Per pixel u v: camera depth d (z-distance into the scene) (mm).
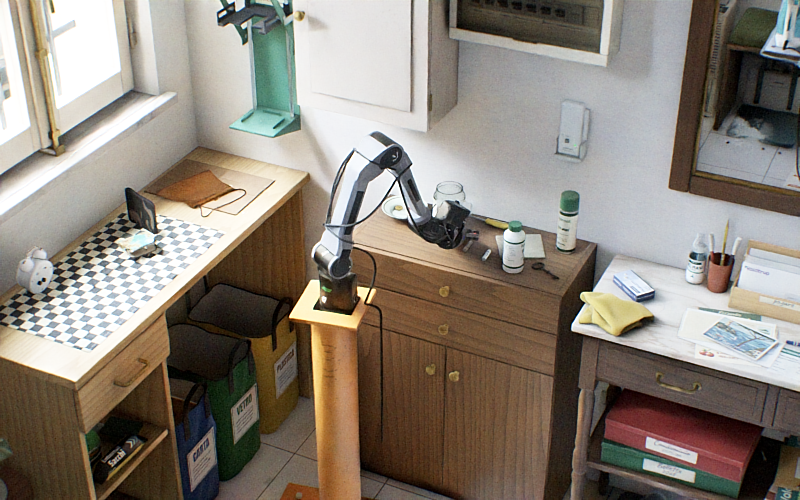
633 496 3639
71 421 2886
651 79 3007
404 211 3414
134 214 3349
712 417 3190
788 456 3187
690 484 3172
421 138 3382
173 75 3545
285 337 3808
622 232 3253
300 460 3790
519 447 3371
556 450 3424
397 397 3477
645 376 3020
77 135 3301
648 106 3046
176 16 3490
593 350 3053
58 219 3225
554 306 3088
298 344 3932
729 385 2927
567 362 3295
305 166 3606
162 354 3112
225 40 3508
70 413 2873
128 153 3436
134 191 3322
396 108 3135
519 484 3438
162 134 3565
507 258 3147
